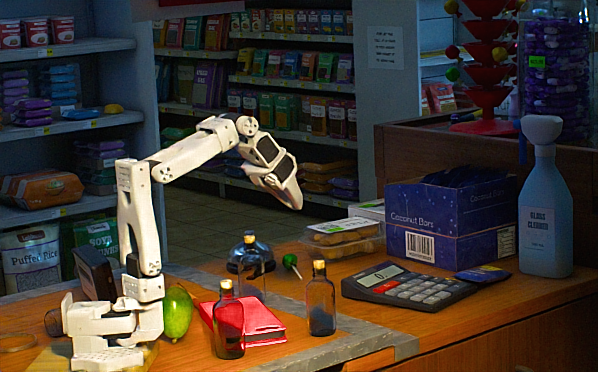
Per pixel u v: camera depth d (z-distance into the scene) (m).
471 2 2.134
